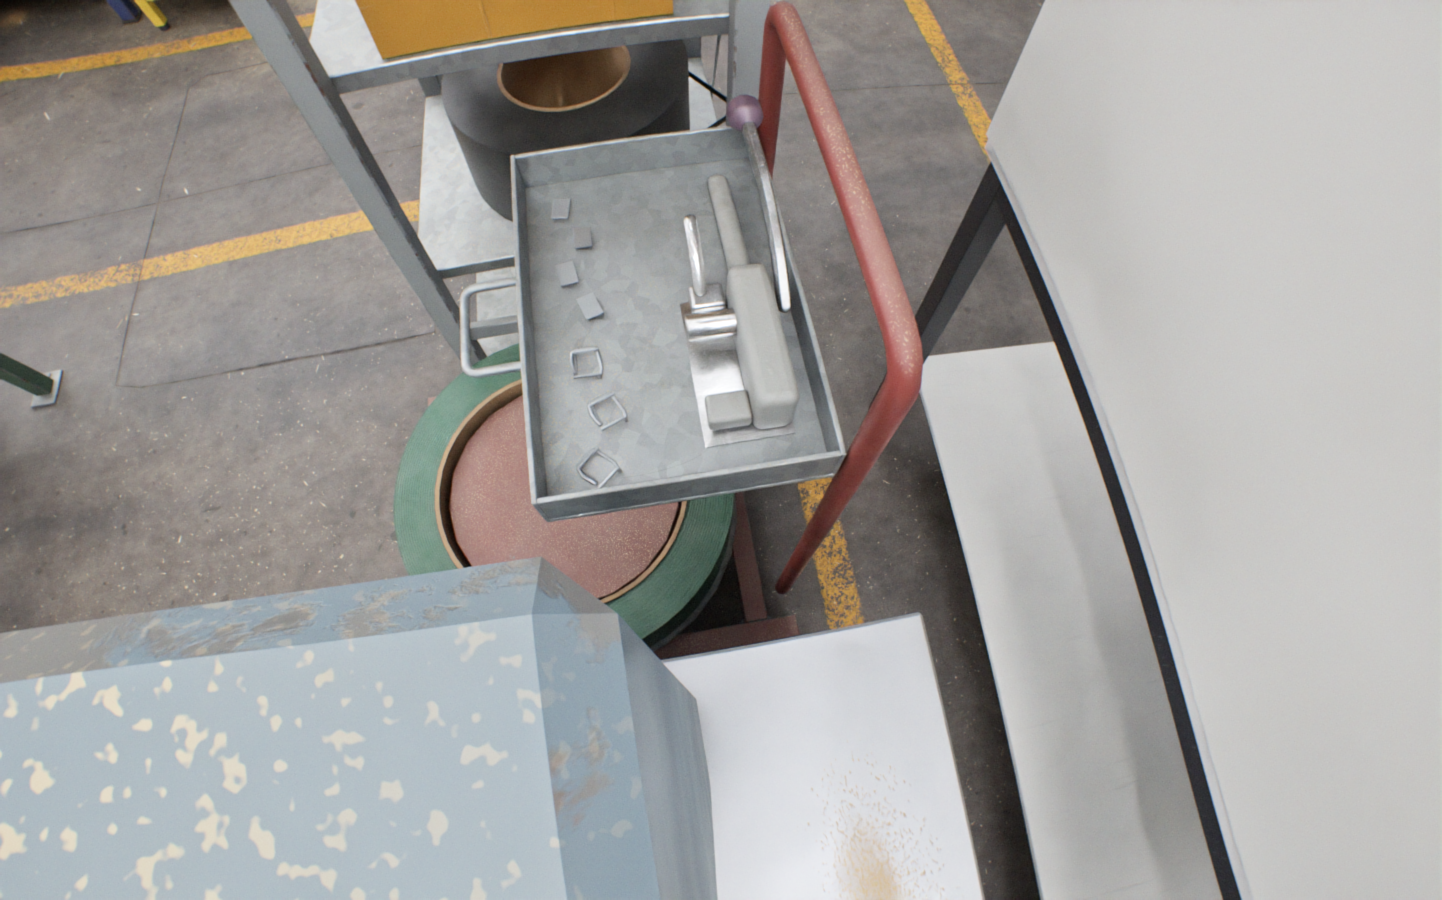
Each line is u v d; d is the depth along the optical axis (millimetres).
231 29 2022
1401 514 341
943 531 1411
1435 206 304
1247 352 440
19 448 1470
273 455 1466
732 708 537
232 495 1431
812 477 629
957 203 1723
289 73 661
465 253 1102
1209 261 462
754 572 1222
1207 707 519
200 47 1992
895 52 1941
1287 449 416
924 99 1866
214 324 1593
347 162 796
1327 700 400
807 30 1972
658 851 55
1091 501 1191
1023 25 2016
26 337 1586
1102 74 536
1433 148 301
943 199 1727
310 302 1612
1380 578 357
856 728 531
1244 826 481
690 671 547
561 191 746
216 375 1540
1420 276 315
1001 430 1240
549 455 634
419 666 50
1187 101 450
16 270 1666
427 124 1214
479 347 1311
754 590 1211
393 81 745
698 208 736
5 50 2003
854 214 475
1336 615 389
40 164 1812
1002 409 1256
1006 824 1202
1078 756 1034
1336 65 339
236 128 1846
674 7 751
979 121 1839
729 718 534
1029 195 698
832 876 490
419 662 50
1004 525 1176
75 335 1587
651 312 688
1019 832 1196
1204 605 516
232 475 1448
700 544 1076
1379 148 325
